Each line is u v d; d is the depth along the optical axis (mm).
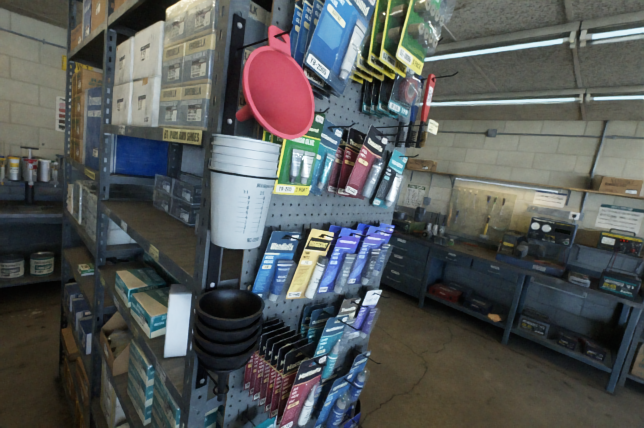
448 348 3125
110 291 1075
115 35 1128
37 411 1761
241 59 539
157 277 1075
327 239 738
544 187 3494
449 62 2399
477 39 1935
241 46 534
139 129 845
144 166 1384
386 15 590
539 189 3537
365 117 832
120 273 1061
